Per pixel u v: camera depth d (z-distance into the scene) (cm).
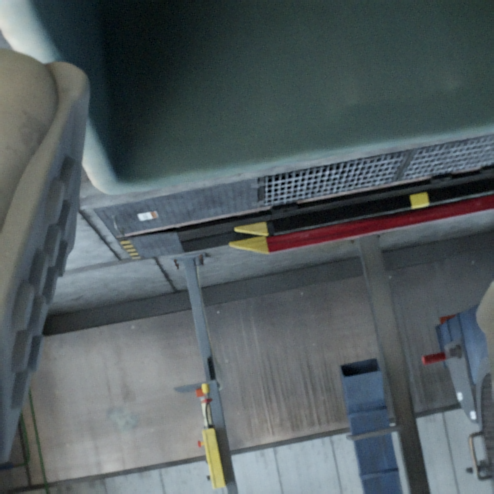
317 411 703.5
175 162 16.6
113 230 477.4
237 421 703.5
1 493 659.5
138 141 16.5
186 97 16.7
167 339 714.6
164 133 16.6
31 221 5.7
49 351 714.7
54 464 700.4
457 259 720.3
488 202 548.8
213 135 16.6
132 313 713.2
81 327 712.1
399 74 16.8
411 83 16.8
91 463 700.1
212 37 16.9
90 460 700.5
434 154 450.2
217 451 558.2
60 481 698.0
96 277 593.1
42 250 6.3
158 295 711.7
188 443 701.4
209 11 16.9
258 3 16.9
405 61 16.8
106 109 15.4
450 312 713.7
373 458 574.7
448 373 706.1
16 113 6.0
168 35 16.9
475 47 16.9
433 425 699.9
